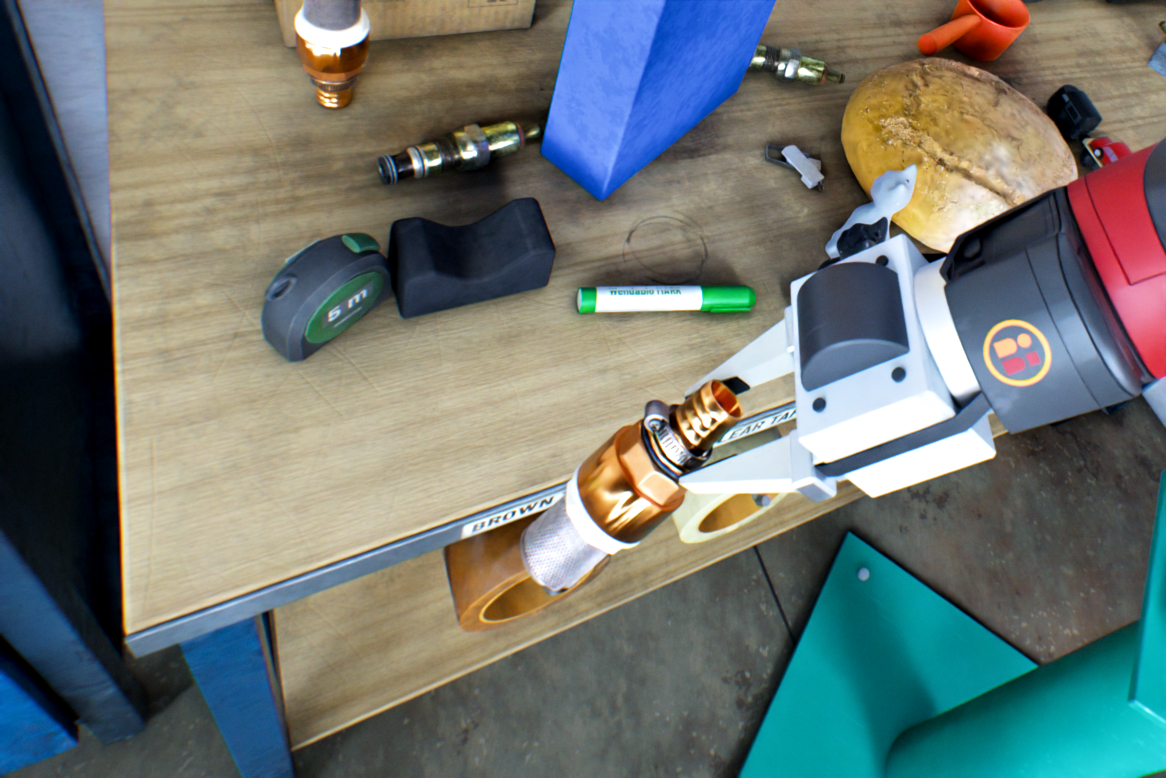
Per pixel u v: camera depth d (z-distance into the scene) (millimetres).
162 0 682
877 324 347
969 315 312
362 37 624
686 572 1164
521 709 1179
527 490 536
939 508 1598
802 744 1257
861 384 350
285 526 479
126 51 640
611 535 404
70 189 998
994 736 1051
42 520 808
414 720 1131
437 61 739
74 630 756
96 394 1128
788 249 737
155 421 490
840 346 341
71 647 775
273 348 539
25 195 907
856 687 1333
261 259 573
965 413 343
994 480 1678
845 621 1392
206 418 500
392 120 683
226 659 572
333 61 620
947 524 1582
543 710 1186
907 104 800
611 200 706
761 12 750
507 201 670
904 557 1512
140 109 614
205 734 1053
